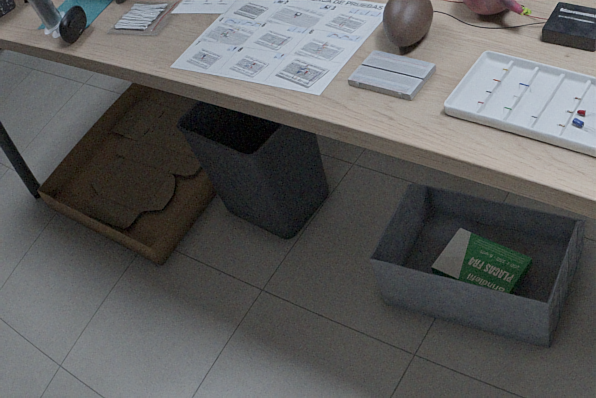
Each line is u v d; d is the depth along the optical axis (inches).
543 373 55.26
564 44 31.39
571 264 57.52
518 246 61.97
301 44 31.81
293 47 31.70
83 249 61.48
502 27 32.22
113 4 35.56
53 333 55.77
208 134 58.56
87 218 60.69
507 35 31.95
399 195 65.30
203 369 54.51
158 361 54.73
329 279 59.88
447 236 62.49
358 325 57.36
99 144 69.98
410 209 58.98
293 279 59.82
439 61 30.84
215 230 62.87
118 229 62.75
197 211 63.28
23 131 72.43
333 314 57.90
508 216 61.51
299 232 62.77
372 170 67.10
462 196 61.05
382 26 32.49
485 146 27.78
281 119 29.89
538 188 27.00
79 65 33.36
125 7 35.18
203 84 30.39
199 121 56.92
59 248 61.54
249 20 33.26
